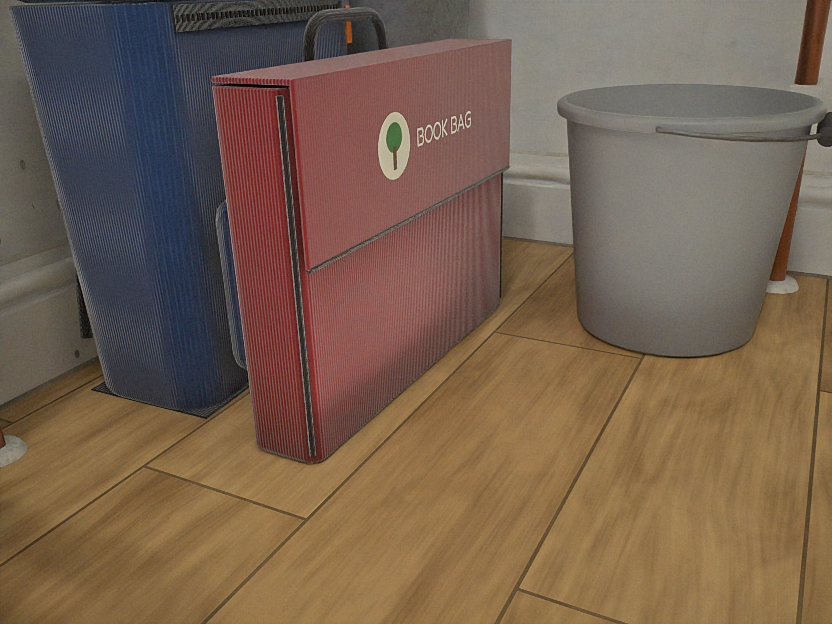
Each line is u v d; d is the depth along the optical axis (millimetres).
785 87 890
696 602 453
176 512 545
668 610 448
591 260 753
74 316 742
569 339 789
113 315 657
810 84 813
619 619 442
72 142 599
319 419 578
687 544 499
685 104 835
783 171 672
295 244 519
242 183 522
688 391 683
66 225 644
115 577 486
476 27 1031
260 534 520
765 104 783
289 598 465
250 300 558
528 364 740
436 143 655
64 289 729
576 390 690
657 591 462
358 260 589
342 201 545
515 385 702
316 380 566
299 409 573
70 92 579
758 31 883
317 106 502
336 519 533
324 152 517
